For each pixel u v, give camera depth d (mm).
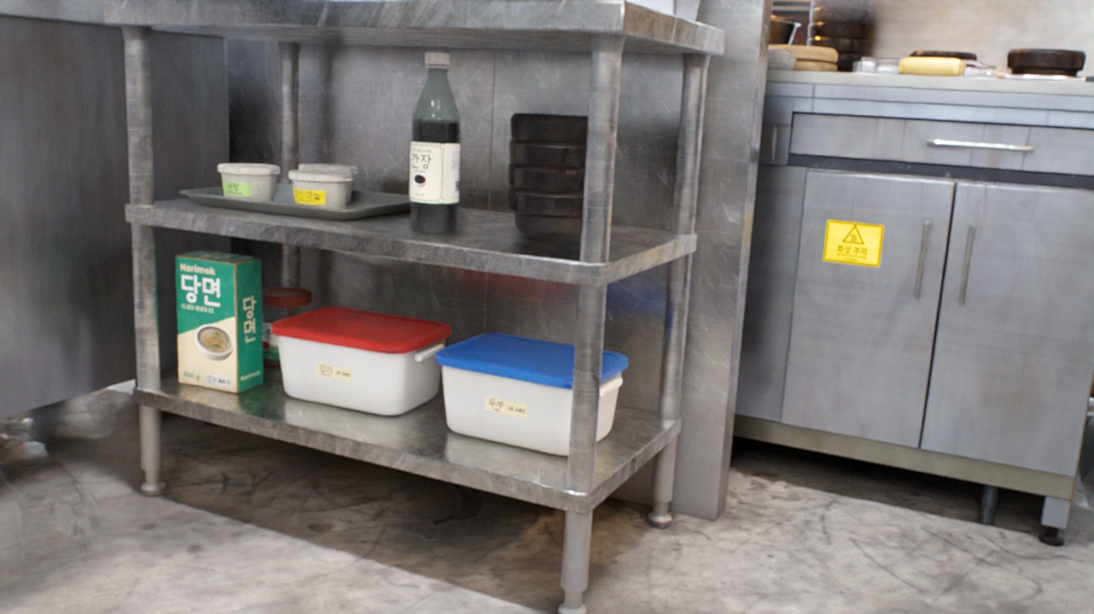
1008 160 1639
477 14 1264
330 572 1493
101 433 2020
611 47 1213
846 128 1745
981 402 1710
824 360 1819
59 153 1652
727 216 1645
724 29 1594
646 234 1580
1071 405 1648
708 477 1741
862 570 1589
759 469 2014
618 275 1322
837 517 1794
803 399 1849
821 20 2353
